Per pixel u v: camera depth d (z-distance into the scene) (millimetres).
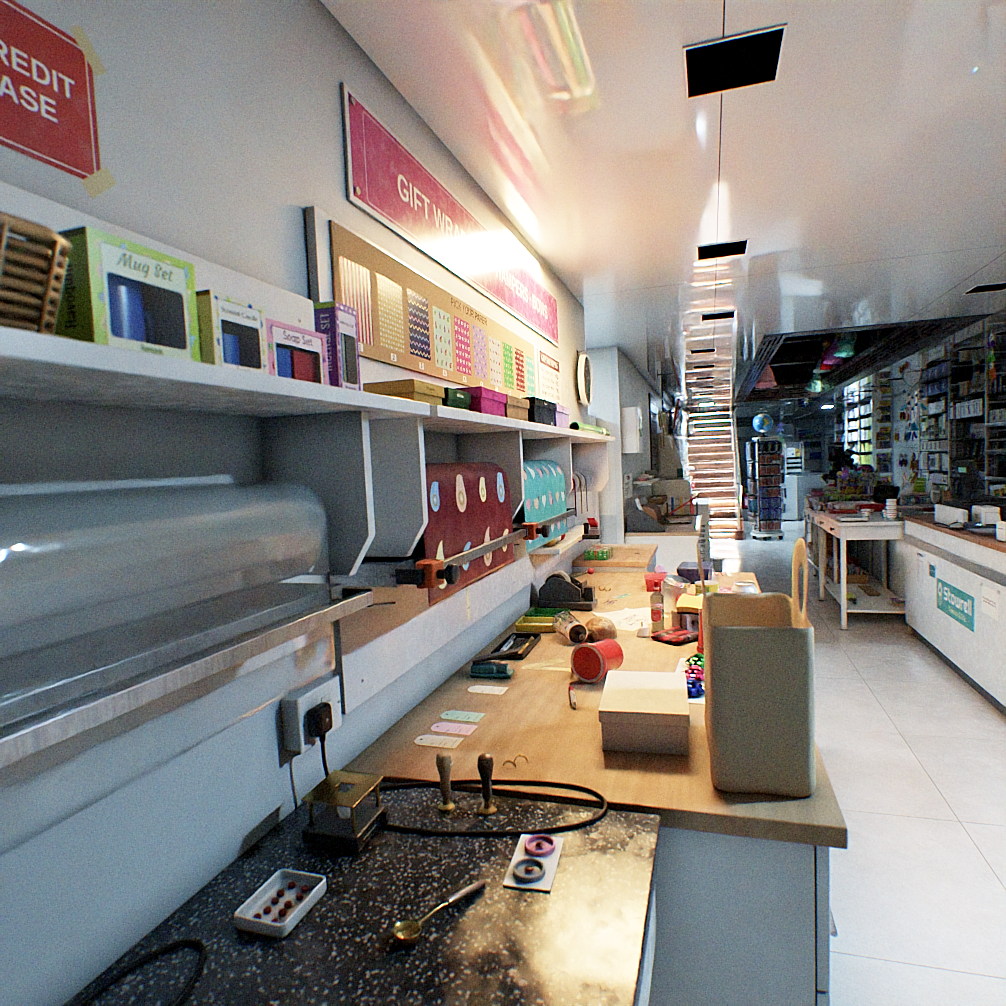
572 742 1178
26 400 592
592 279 2934
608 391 4740
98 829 673
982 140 1731
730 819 915
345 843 862
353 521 873
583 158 1749
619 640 1827
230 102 892
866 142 1720
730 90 1439
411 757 1146
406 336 1346
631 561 2908
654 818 916
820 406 12232
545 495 1849
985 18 1227
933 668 4022
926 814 2430
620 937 689
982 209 2248
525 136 1616
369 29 1192
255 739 910
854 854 2213
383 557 1103
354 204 1202
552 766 1088
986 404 6697
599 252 2555
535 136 1618
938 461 8188
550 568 2514
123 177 723
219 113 871
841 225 2359
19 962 591
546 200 2021
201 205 836
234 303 666
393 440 1039
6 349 388
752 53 1310
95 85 691
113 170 711
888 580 5828
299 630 699
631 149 1709
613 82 1398
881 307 3778
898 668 4055
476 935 702
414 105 1453
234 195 896
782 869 917
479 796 1000
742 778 967
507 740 1199
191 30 825
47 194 637
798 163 1833
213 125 860
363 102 1231
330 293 1087
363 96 1248
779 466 10081
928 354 5825
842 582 4961
